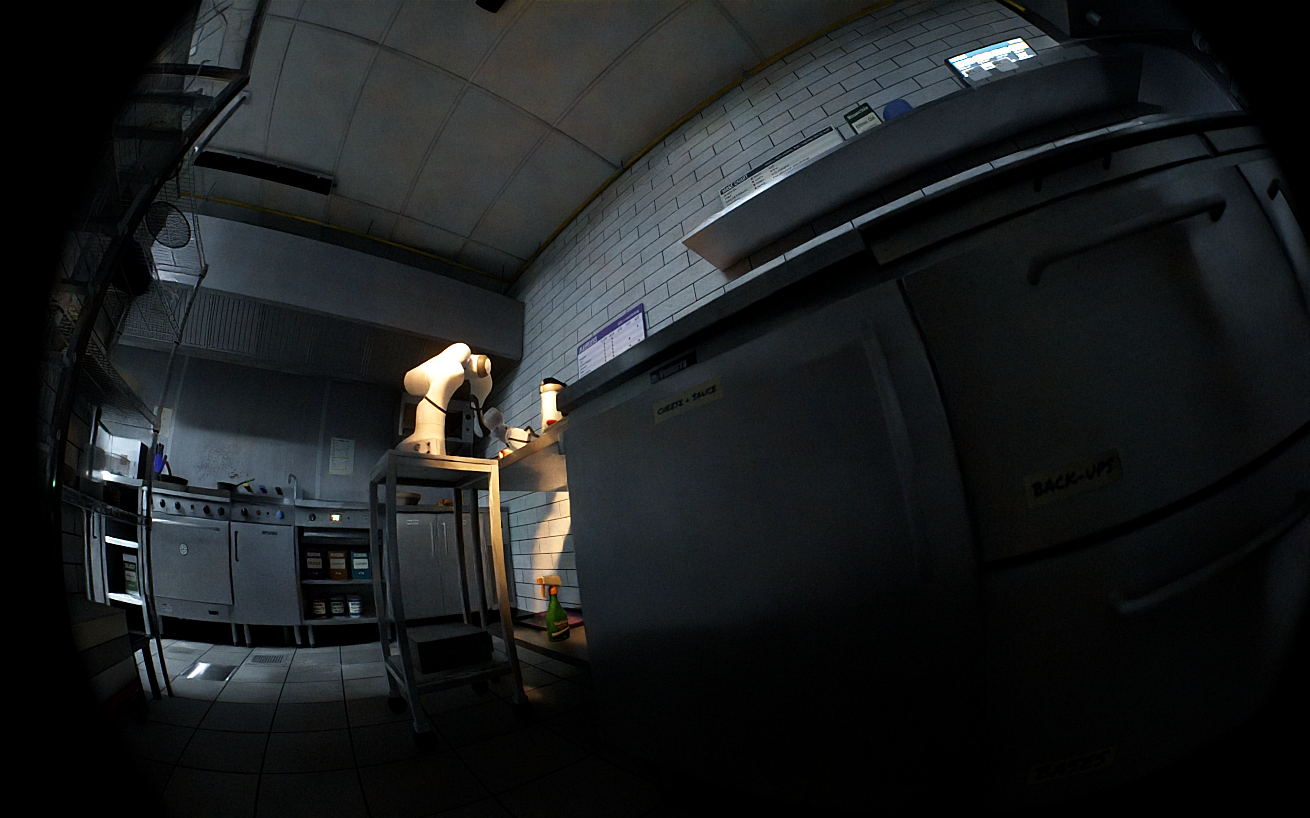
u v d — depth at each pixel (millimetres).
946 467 323
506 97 1488
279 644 1199
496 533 1106
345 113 1121
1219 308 103
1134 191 165
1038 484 259
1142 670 136
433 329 2200
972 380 312
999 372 294
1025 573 255
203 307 1196
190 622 852
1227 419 104
